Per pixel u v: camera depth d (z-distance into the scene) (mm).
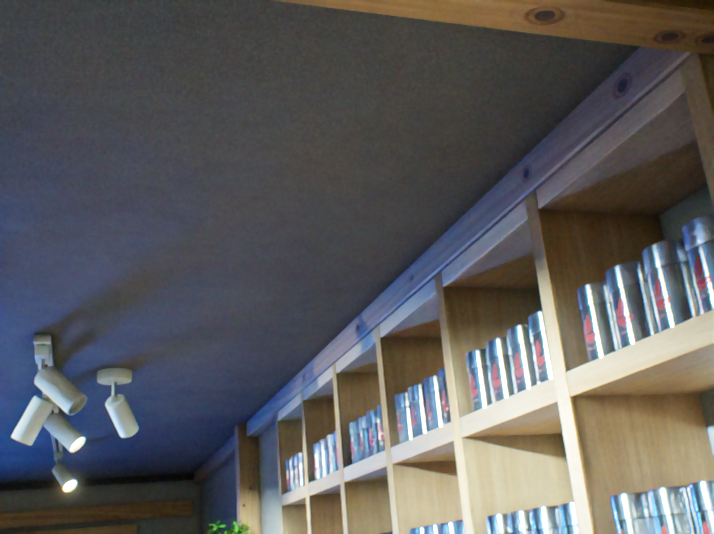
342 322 2002
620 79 1010
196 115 1039
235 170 1190
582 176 1103
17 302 1662
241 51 918
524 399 1223
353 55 943
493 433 1408
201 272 1585
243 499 3179
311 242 1483
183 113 1032
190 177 1200
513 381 1315
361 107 1053
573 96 1072
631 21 823
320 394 2394
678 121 979
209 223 1364
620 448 1106
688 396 1167
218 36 889
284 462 2734
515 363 1273
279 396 2728
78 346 2008
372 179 1256
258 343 2124
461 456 1419
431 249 1550
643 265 1020
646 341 961
